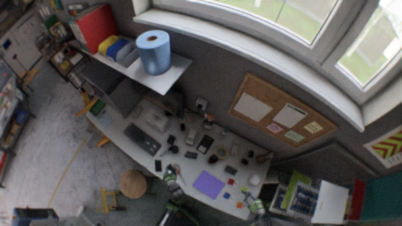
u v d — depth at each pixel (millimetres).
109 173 1755
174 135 1271
